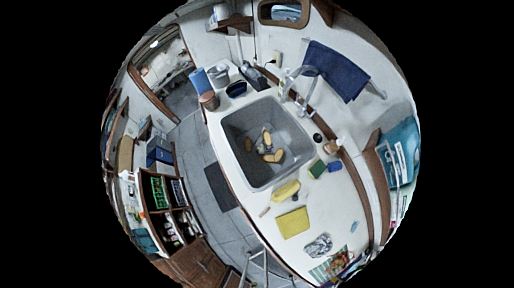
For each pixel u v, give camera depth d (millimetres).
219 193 1229
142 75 1003
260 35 449
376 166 158
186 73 2412
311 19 133
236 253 856
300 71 248
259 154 809
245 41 641
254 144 838
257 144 842
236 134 845
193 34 529
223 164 489
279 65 530
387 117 137
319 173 424
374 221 200
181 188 1171
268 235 349
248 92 684
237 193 435
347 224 313
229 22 302
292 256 282
